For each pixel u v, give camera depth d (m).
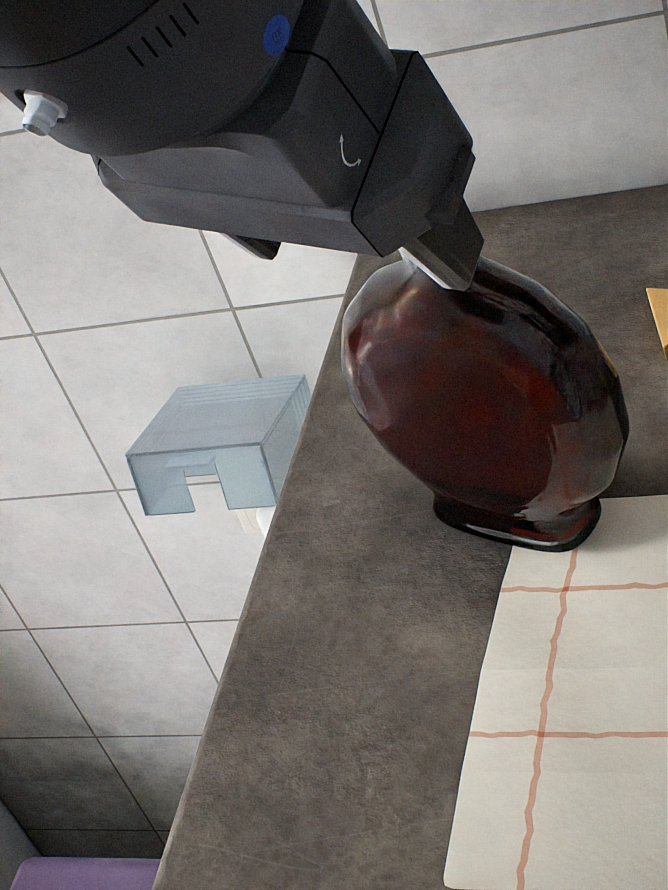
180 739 1.299
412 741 0.569
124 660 1.235
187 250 0.919
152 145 0.361
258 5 0.343
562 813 0.523
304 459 0.723
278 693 0.610
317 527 0.681
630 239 0.781
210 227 0.445
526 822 0.525
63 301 0.970
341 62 0.381
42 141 0.884
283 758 0.582
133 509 1.099
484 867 0.516
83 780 1.381
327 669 0.612
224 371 0.983
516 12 0.765
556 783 0.533
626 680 0.558
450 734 0.566
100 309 0.968
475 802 0.538
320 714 0.594
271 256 0.510
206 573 1.133
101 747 1.335
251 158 0.388
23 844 1.459
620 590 0.594
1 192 0.918
